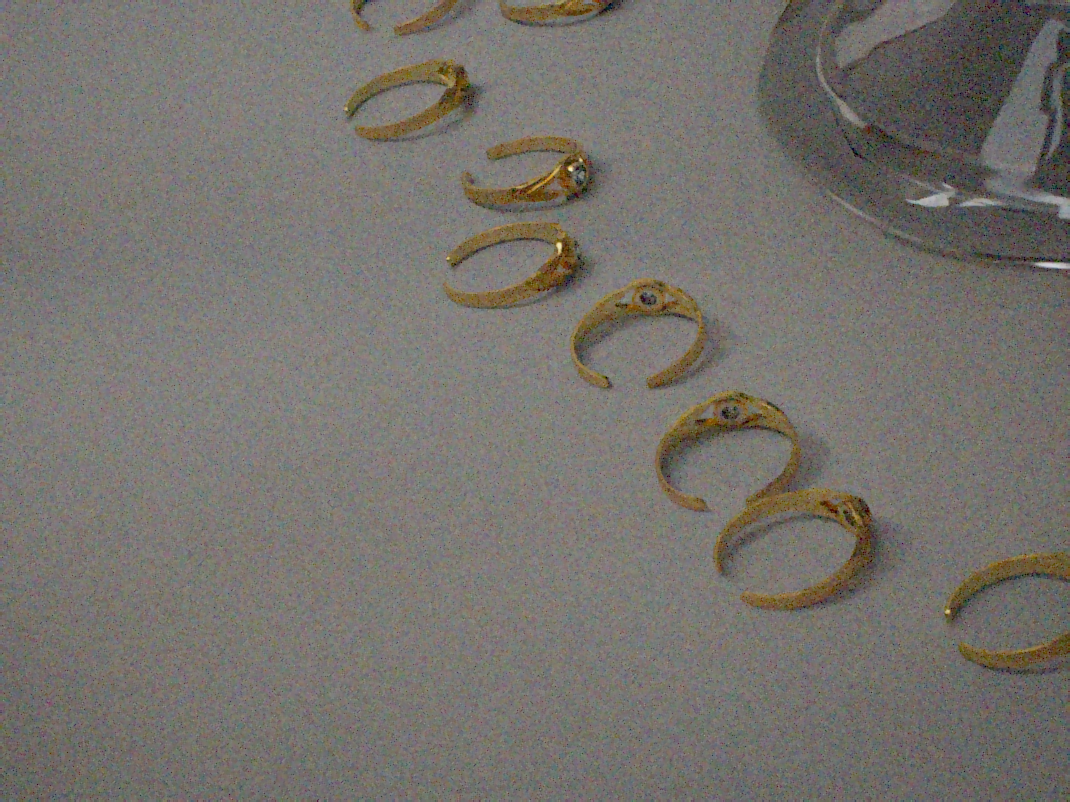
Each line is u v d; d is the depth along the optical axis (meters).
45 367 0.404
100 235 0.429
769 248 0.399
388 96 0.448
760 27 0.447
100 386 0.398
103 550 0.369
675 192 0.414
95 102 0.460
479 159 0.429
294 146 0.440
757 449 0.365
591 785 0.322
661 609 0.344
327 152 0.437
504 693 0.336
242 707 0.341
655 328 0.389
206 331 0.405
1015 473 0.353
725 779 0.320
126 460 0.384
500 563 0.355
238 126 0.447
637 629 0.342
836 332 0.382
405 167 0.431
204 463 0.380
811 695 0.328
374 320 0.400
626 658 0.338
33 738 0.343
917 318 0.381
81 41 0.477
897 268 0.391
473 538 0.360
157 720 0.342
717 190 0.413
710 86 0.435
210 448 0.383
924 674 0.328
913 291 0.386
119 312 0.412
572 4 0.455
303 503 0.370
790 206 0.407
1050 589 0.336
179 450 0.384
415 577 0.355
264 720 0.339
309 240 0.419
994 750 0.317
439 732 0.333
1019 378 0.368
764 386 0.375
